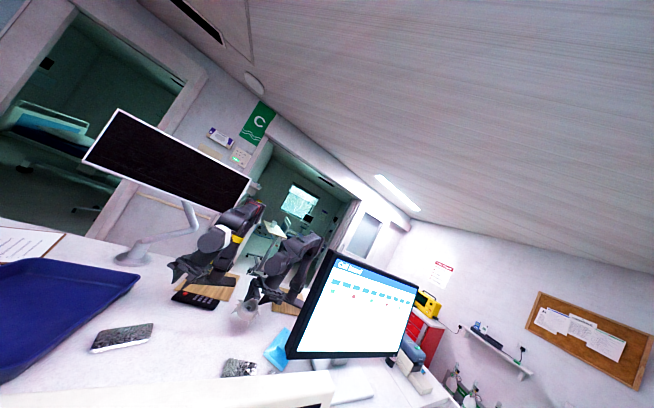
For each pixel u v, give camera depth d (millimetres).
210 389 252
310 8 799
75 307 409
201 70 1559
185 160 618
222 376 422
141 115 3849
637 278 1411
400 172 1910
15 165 2282
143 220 1645
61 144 2255
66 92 3277
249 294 518
